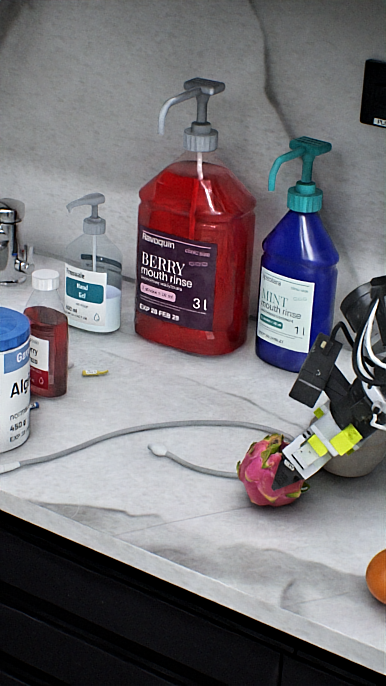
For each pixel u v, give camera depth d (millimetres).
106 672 1759
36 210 2396
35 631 1809
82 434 1865
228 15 2074
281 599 1557
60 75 2280
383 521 1709
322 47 2006
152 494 1739
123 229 2306
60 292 2275
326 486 1776
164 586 1704
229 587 1575
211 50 2109
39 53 2289
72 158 2319
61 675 1807
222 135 2144
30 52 2299
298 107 2057
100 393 1971
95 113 2264
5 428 1798
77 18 2226
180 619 1660
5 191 2422
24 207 2261
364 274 2082
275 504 1704
